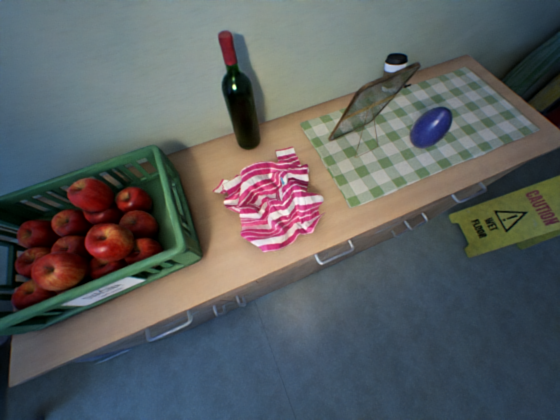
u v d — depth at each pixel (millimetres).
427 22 652
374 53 671
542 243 1411
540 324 1232
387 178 629
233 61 455
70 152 559
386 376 1152
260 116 705
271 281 816
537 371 1147
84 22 376
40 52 386
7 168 531
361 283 1337
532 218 1093
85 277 447
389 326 1243
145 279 500
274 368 1176
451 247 1413
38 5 341
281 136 702
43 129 491
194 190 630
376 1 541
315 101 744
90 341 484
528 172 1620
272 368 1176
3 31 350
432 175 634
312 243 562
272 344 1220
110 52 423
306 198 540
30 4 338
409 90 768
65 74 425
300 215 547
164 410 1115
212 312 921
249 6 448
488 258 1381
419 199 604
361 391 1129
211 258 552
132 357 1209
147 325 495
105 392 1149
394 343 1210
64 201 571
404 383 1139
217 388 1146
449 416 1083
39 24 358
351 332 1235
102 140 566
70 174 516
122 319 501
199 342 1231
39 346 483
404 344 1207
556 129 690
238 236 573
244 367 1180
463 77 787
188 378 1166
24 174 561
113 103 502
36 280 398
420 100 748
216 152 682
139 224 507
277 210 542
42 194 525
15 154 512
